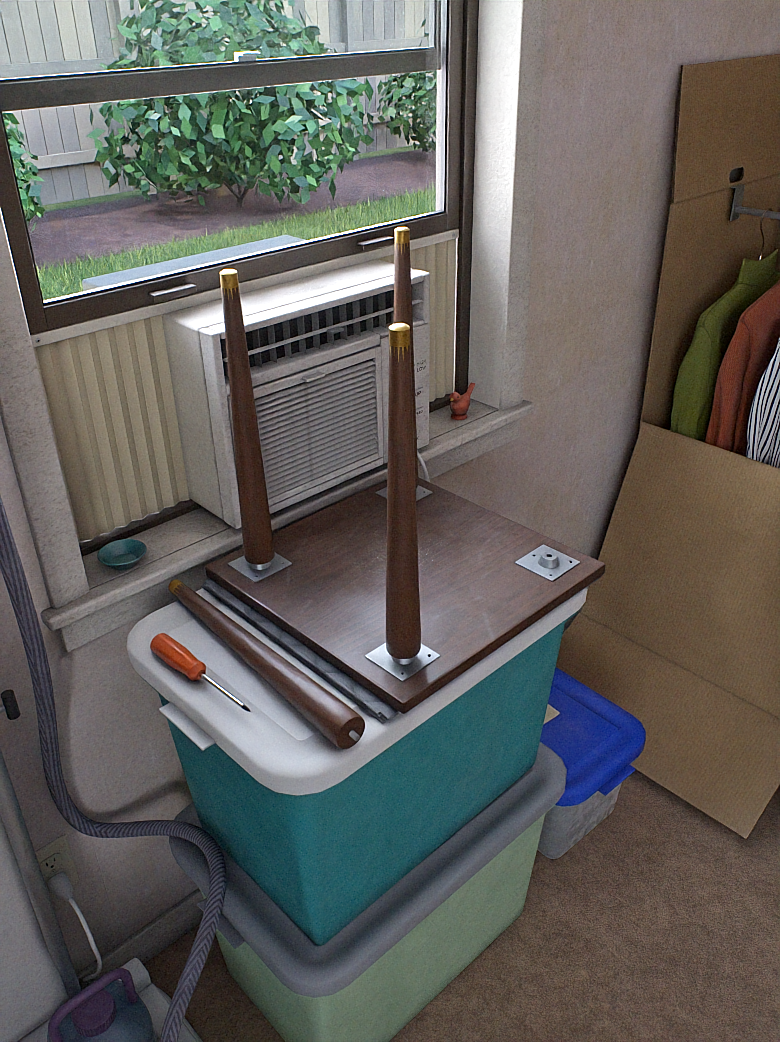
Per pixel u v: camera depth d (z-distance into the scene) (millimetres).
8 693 1098
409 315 1326
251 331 1314
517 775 1495
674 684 2073
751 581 1965
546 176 1650
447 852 1396
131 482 1393
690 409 2051
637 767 2004
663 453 2096
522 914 1741
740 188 2022
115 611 1319
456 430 1725
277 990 1392
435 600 1233
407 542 1021
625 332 2038
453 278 1727
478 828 1435
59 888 1415
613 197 1817
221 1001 1600
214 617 1215
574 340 1908
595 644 2209
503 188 1603
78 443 1311
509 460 1905
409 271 1296
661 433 2097
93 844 1478
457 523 1408
